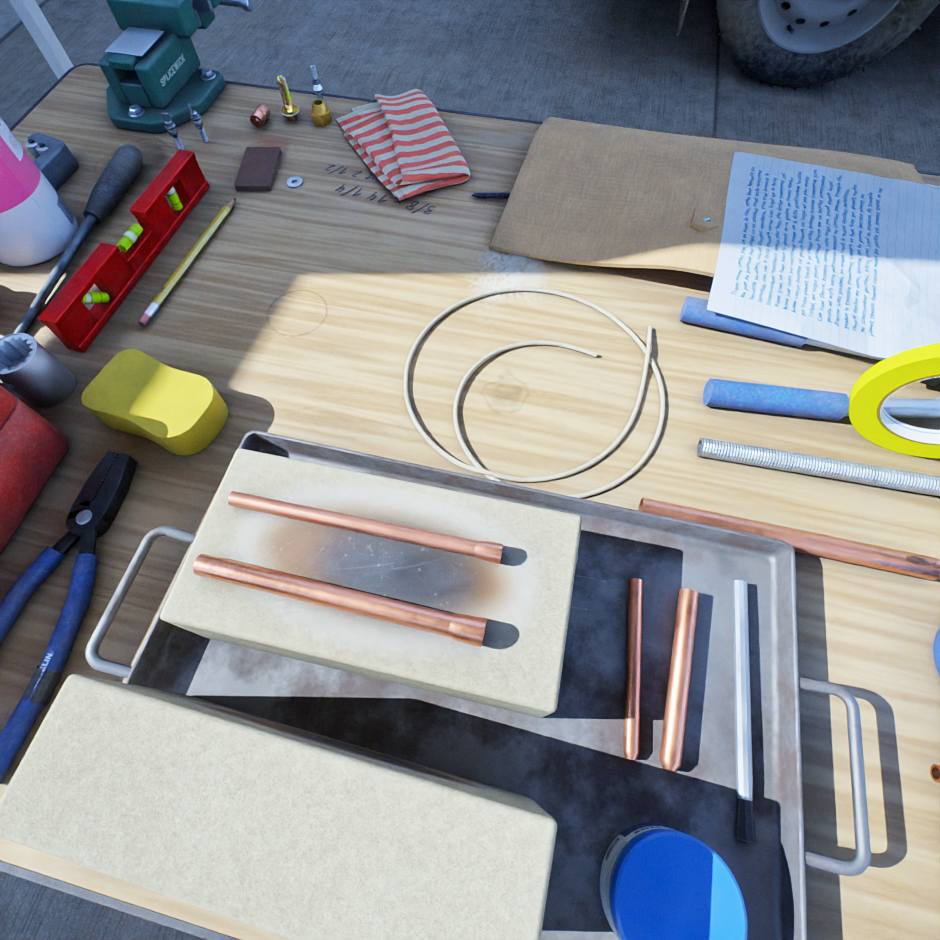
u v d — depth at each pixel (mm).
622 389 465
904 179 553
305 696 356
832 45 1776
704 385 466
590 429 448
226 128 637
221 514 344
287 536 337
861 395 401
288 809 229
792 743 325
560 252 528
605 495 421
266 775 235
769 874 310
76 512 406
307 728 347
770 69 1859
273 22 2163
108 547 407
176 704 251
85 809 230
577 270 528
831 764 337
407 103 635
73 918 893
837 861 293
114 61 594
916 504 414
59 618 371
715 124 1839
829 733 345
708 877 275
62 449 432
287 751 239
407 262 536
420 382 471
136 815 229
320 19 2168
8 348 441
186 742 241
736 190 534
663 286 518
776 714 346
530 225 547
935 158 1736
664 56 2018
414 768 278
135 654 372
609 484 421
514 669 301
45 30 923
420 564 328
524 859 221
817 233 509
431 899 215
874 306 479
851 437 441
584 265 531
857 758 311
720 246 493
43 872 317
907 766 336
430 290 519
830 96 1893
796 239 504
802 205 525
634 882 274
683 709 338
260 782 234
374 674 327
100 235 559
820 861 294
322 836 225
